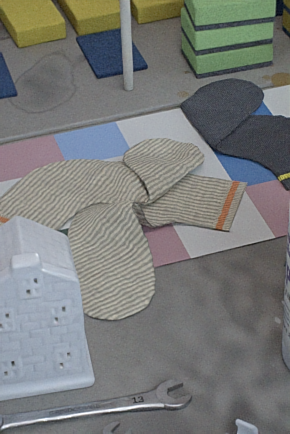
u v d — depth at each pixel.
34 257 0.920
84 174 1.218
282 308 1.068
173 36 1.433
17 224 0.973
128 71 1.329
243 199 1.187
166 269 1.113
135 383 1.004
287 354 0.999
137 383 1.004
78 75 1.374
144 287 1.089
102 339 1.045
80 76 1.372
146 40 1.428
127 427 0.968
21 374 0.983
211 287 1.092
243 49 1.352
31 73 1.380
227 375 1.008
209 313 1.066
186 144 1.245
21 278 0.920
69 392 0.999
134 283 1.093
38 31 1.417
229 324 1.055
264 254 1.125
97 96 1.339
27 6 1.451
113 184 1.199
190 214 1.164
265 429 0.962
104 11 1.436
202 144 1.260
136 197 1.171
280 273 1.104
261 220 1.161
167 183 1.184
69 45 1.425
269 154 1.238
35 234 0.976
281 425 0.964
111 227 1.127
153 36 1.435
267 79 1.355
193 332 1.049
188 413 0.977
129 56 1.317
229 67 1.361
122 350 1.034
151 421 0.972
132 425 0.969
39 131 1.292
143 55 1.403
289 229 0.929
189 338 1.043
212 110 1.297
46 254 0.961
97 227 1.135
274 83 1.346
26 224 0.980
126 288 1.088
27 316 0.947
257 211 1.172
